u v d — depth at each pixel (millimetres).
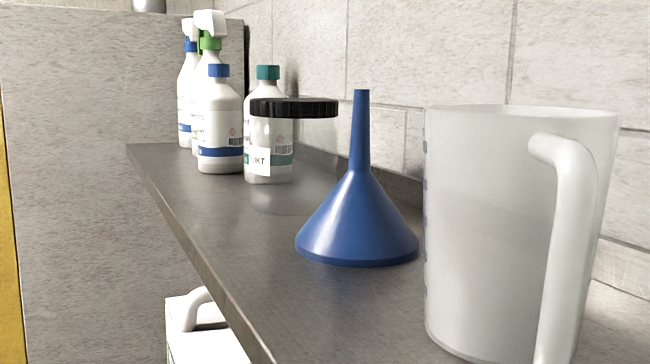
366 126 399
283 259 389
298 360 251
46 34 957
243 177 700
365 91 395
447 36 525
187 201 561
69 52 978
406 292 334
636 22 348
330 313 302
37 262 1021
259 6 1044
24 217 996
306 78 854
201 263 396
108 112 1025
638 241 357
